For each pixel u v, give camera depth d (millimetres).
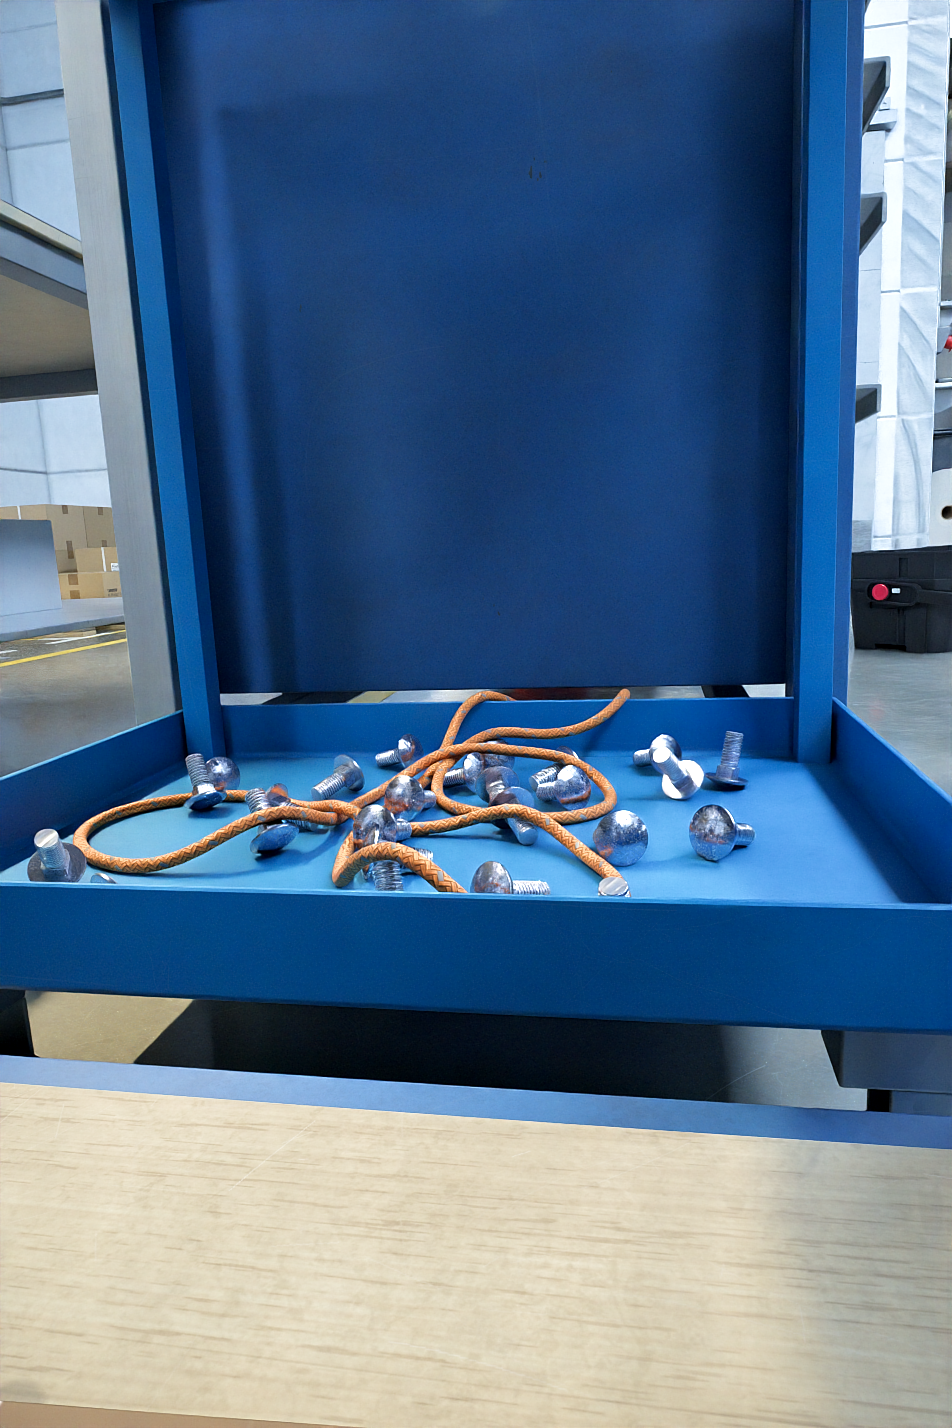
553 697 1874
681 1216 194
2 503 5311
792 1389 153
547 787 608
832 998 322
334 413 843
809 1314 168
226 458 870
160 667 793
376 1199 203
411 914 345
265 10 786
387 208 800
